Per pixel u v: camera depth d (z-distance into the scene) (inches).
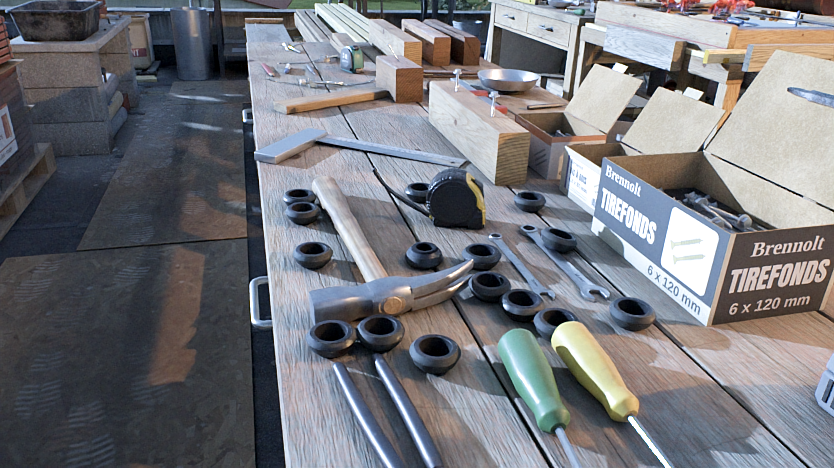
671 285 25.13
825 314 24.45
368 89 54.80
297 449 17.04
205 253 97.98
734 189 28.73
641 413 18.83
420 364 19.84
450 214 30.20
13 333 77.03
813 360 21.60
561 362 21.01
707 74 94.12
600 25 123.39
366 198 33.67
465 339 22.03
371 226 30.42
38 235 102.54
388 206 32.77
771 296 23.61
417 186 33.99
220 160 138.33
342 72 64.96
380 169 37.99
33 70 129.96
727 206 29.09
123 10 225.69
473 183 29.82
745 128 28.96
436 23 80.26
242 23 238.34
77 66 131.79
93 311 82.06
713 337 22.68
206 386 69.27
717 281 22.56
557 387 19.81
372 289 22.63
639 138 34.44
